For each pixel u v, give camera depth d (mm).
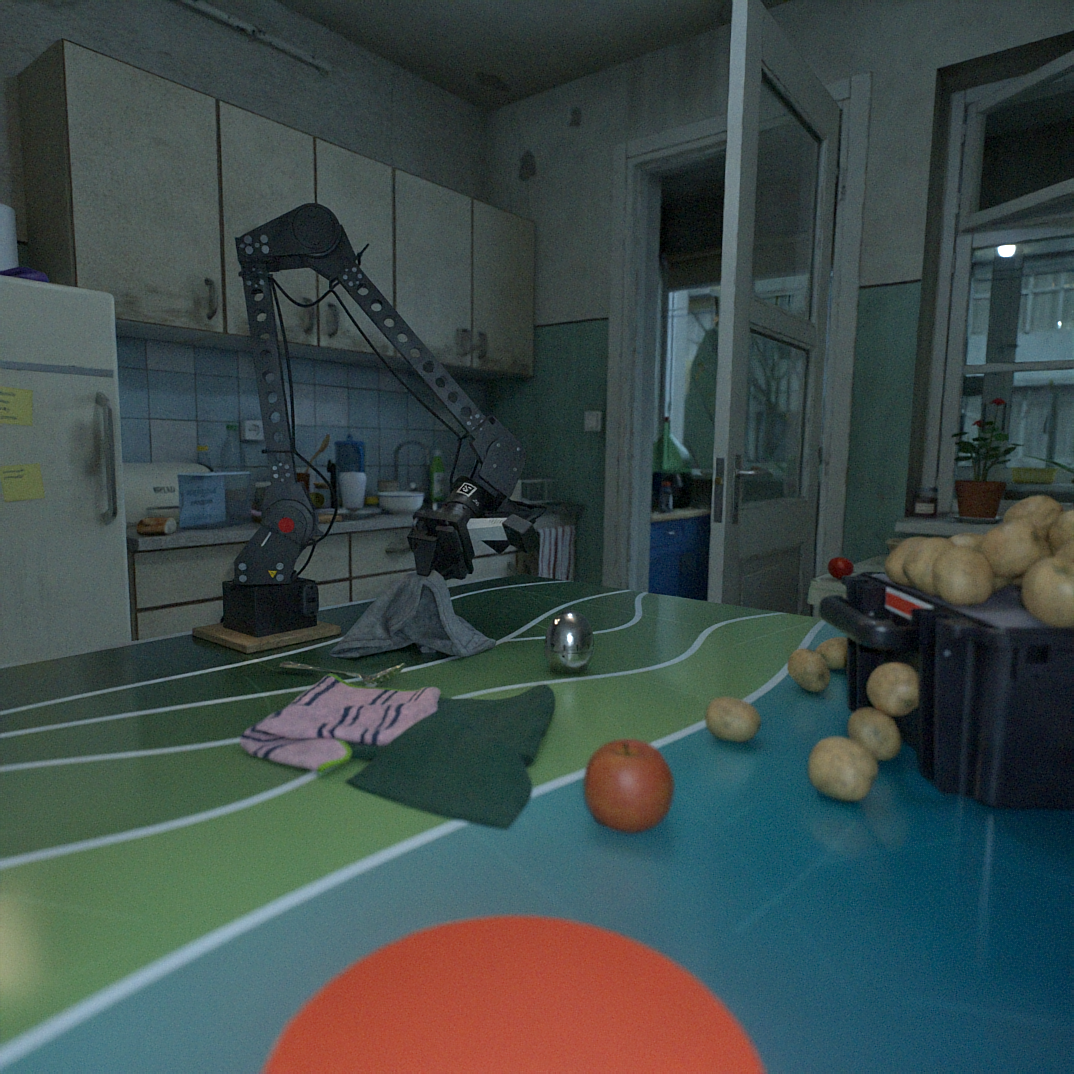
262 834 519
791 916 435
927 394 2549
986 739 568
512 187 3346
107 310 1697
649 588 3984
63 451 1652
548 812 557
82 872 470
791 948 407
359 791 587
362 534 2359
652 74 2875
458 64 2980
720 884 467
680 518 4196
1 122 2006
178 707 770
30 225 2051
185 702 785
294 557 1029
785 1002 367
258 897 447
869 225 2438
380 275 2635
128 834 517
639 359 3119
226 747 669
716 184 4269
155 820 537
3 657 1597
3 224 1810
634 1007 362
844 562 1921
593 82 3041
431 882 465
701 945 409
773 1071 326
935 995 373
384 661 947
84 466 1687
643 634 1106
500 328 3138
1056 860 500
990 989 378
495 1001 365
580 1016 356
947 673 584
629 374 3070
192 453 2473
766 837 525
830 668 926
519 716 713
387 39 2805
